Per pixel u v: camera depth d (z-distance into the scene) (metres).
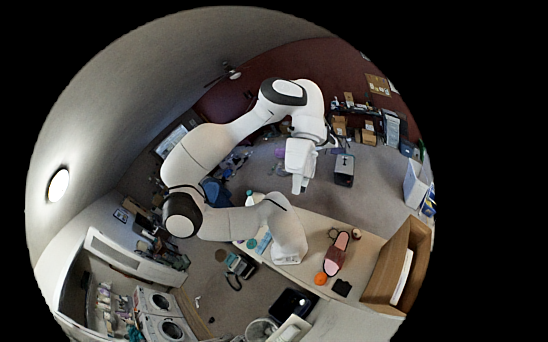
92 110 0.306
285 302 1.132
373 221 0.888
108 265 1.375
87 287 0.838
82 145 0.480
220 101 3.523
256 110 0.296
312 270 0.520
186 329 1.397
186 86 1.575
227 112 3.913
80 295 0.645
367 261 0.336
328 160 1.787
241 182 2.939
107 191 2.810
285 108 0.211
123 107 0.701
